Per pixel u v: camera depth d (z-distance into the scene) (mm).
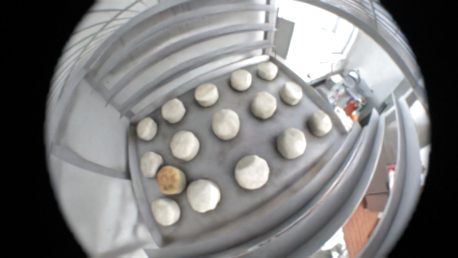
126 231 109
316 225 68
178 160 255
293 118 289
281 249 61
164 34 206
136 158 257
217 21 253
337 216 62
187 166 248
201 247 114
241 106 311
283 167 238
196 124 294
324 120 238
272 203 202
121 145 271
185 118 305
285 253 58
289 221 121
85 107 105
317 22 329
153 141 279
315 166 230
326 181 149
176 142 230
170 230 177
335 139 256
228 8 179
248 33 344
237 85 318
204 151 262
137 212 198
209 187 193
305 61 668
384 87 530
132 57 194
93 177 98
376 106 831
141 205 184
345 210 60
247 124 287
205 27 257
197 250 111
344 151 167
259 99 268
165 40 226
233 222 192
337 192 78
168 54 219
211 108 314
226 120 248
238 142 268
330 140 256
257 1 211
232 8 182
